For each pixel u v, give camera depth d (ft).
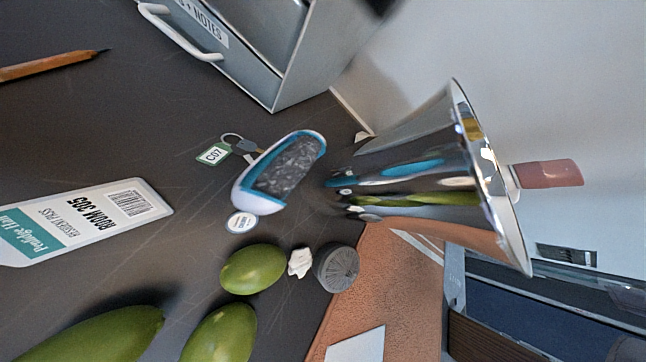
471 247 0.253
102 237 0.390
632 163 0.813
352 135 1.200
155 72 0.547
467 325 1.302
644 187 0.880
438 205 0.237
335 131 1.084
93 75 0.455
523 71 0.703
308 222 0.772
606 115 0.708
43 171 0.368
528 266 0.296
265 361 0.534
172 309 0.436
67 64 0.424
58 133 0.394
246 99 0.733
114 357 0.279
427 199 0.251
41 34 0.416
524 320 3.584
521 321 3.597
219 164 0.597
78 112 0.422
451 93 0.211
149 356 0.394
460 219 0.215
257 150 0.691
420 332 1.089
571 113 0.752
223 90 0.677
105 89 0.463
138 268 0.418
